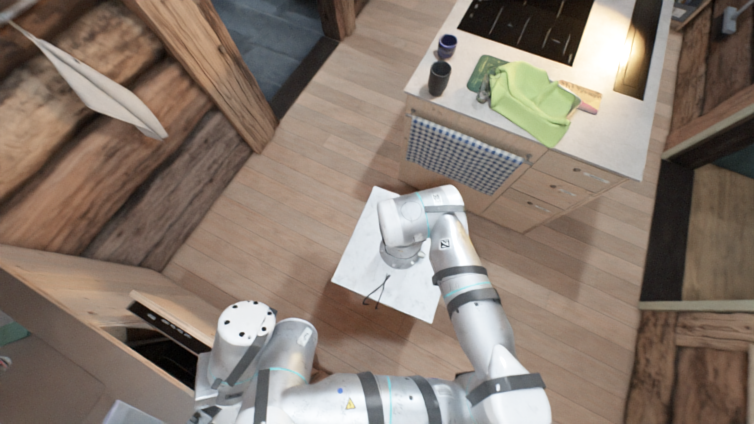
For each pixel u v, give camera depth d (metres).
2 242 1.005
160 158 1.411
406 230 0.601
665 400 1.295
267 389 0.415
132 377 0.722
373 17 2.548
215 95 1.479
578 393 1.477
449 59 1.122
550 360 1.534
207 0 1.263
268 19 2.547
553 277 1.696
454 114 1.070
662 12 1.216
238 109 1.663
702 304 1.305
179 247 1.764
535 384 0.417
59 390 0.716
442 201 0.609
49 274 0.955
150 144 1.333
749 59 1.679
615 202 1.873
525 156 1.090
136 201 1.390
